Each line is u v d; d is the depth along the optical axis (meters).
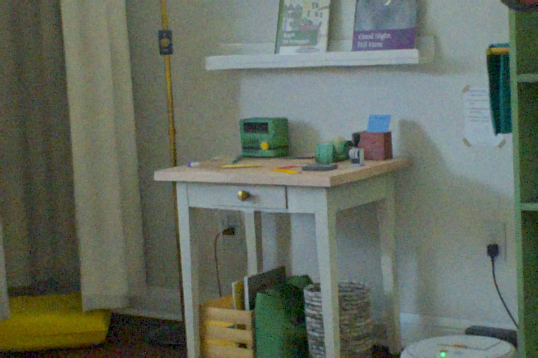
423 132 3.865
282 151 4.071
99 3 4.062
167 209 4.519
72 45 4.089
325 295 3.627
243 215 4.320
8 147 4.543
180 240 3.922
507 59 3.356
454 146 3.809
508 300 3.772
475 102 3.746
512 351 3.556
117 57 4.239
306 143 4.126
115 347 4.200
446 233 3.865
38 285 4.830
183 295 4.254
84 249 4.149
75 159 4.109
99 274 4.178
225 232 4.315
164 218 4.533
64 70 4.557
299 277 3.970
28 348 4.191
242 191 3.711
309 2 4.017
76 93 4.108
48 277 4.716
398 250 3.974
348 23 3.970
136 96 4.533
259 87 4.207
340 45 3.982
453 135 3.806
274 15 4.132
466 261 3.838
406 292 3.978
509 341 3.709
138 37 4.490
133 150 4.293
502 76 3.350
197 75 4.356
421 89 3.849
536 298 3.407
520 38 3.282
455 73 3.774
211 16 4.285
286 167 3.776
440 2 3.772
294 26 4.040
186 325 3.956
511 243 3.741
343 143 3.890
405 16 3.807
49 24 4.515
